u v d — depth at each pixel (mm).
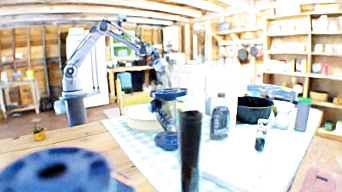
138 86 4489
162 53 5499
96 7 2940
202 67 3553
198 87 3559
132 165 488
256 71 3111
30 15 2584
